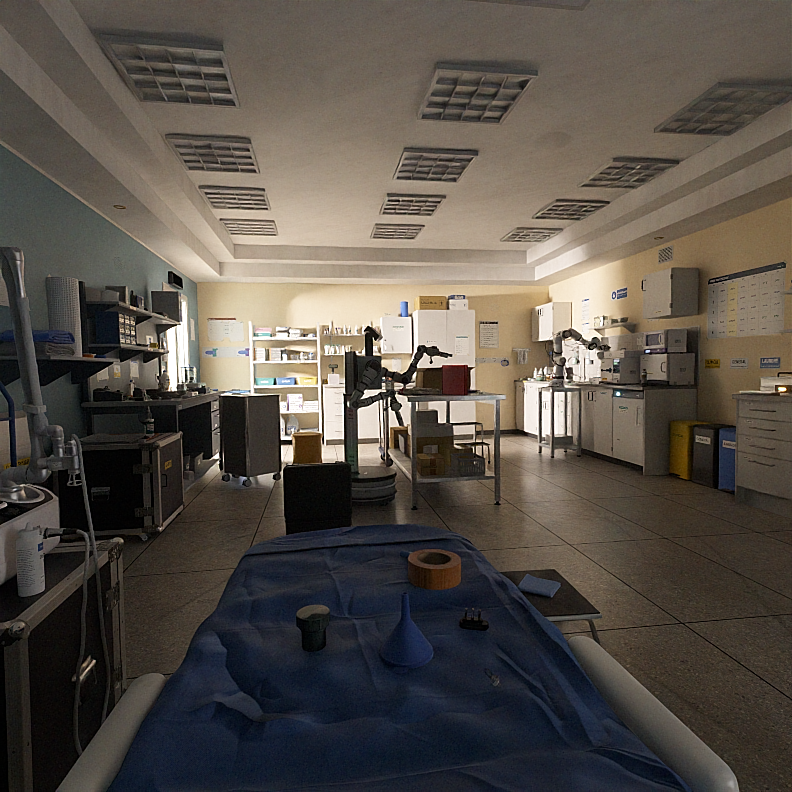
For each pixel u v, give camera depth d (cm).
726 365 490.7
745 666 192.8
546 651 88.9
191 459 492.1
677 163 443.1
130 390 465.6
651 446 521.8
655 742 69.2
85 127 312.3
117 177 359.8
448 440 495.6
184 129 372.3
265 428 508.2
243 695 79.2
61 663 128.2
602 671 84.3
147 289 546.0
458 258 755.4
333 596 112.2
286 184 482.8
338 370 810.1
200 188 483.7
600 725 71.0
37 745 117.5
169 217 484.5
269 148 404.7
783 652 202.0
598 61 297.4
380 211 560.8
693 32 274.3
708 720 164.0
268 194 509.5
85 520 329.3
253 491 476.9
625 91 330.2
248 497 454.7
